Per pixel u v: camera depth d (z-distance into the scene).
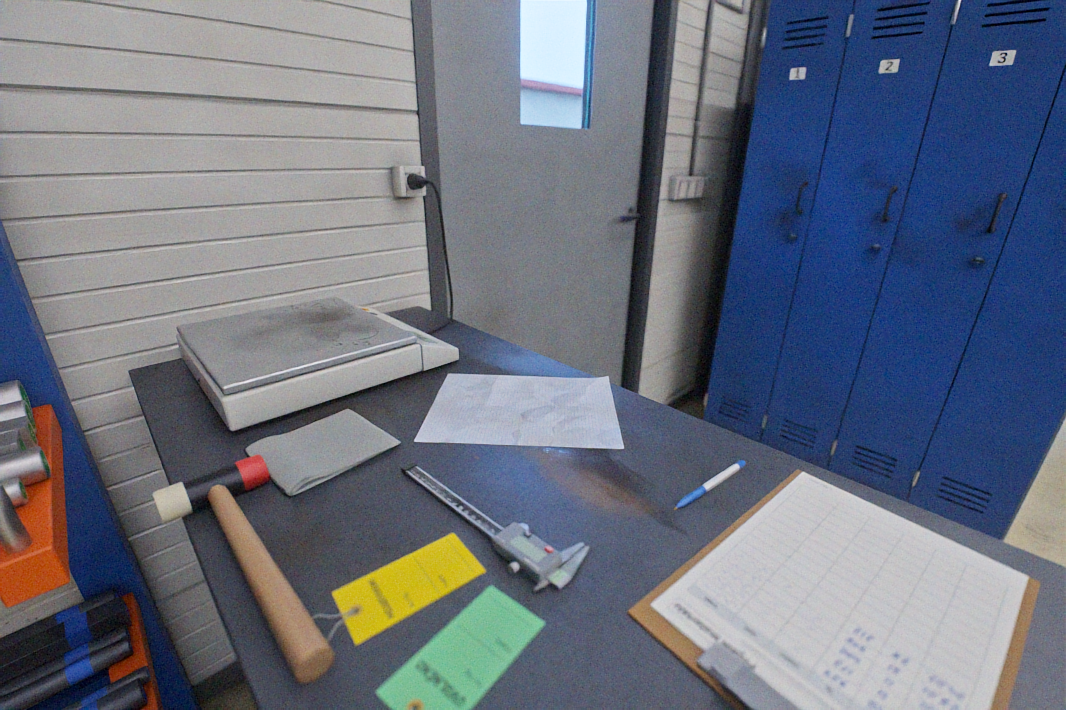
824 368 1.808
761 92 1.717
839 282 1.697
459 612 0.395
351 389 0.735
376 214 1.112
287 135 0.937
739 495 0.540
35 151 0.701
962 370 1.502
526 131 1.416
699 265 2.305
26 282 0.735
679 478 0.568
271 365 0.674
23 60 0.664
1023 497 1.482
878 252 1.588
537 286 1.638
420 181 1.076
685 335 2.411
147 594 0.916
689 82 1.826
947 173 1.407
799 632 0.375
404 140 1.110
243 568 0.410
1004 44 1.247
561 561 0.438
